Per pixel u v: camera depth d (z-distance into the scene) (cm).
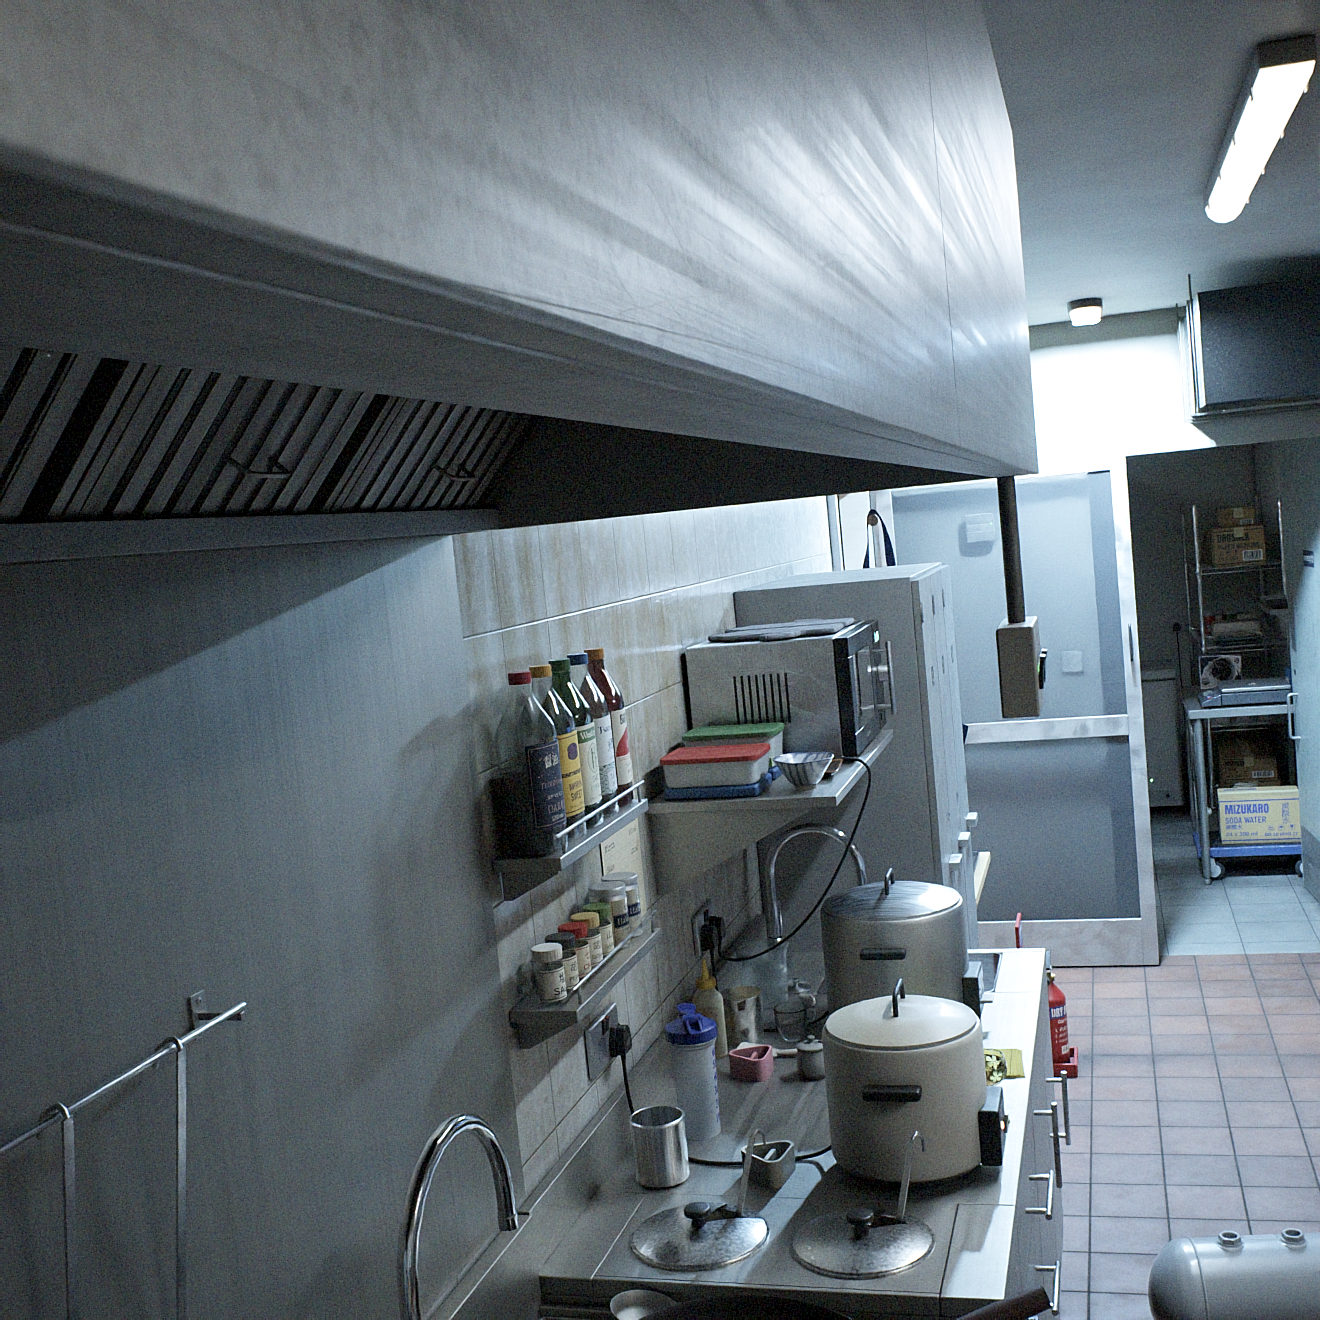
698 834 291.9
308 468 154.5
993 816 607.8
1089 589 594.7
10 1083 121.7
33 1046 124.7
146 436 129.1
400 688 194.8
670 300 25.2
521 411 31.4
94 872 134.0
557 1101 237.5
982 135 120.7
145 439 129.2
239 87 12.5
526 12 19.4
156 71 11.4
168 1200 140.5
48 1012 126.8
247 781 158.9
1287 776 839.7
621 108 23.3
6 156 9.8
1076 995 570.7
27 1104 123.5
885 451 70.9
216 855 152.4
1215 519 906.1
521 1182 221.0
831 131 43.7
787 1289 207.8
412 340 19.6
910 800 366.1
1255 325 466.5
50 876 128.3
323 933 171.7
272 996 160.5
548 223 19.7
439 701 205.8
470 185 17.2
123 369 116.6
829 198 42.4
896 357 54.7
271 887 161.9
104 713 136.9
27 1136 115.9
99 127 10.7
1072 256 426.9
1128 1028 529.6
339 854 176.5
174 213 11.7
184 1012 145.2
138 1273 135.4
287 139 13.2
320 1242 166.0
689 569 335.7
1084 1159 428.3
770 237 33.8
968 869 428.8
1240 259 463.1
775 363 33.3
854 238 46.6
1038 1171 283.4
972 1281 204.5
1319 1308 298.8
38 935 126.3
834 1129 240.4
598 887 250.1
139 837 140.6
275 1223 157.6
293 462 155.4
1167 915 664.2
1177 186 339.7
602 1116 252.0
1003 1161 241.3
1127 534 579.5
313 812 171.5
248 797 158.8
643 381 27.9
